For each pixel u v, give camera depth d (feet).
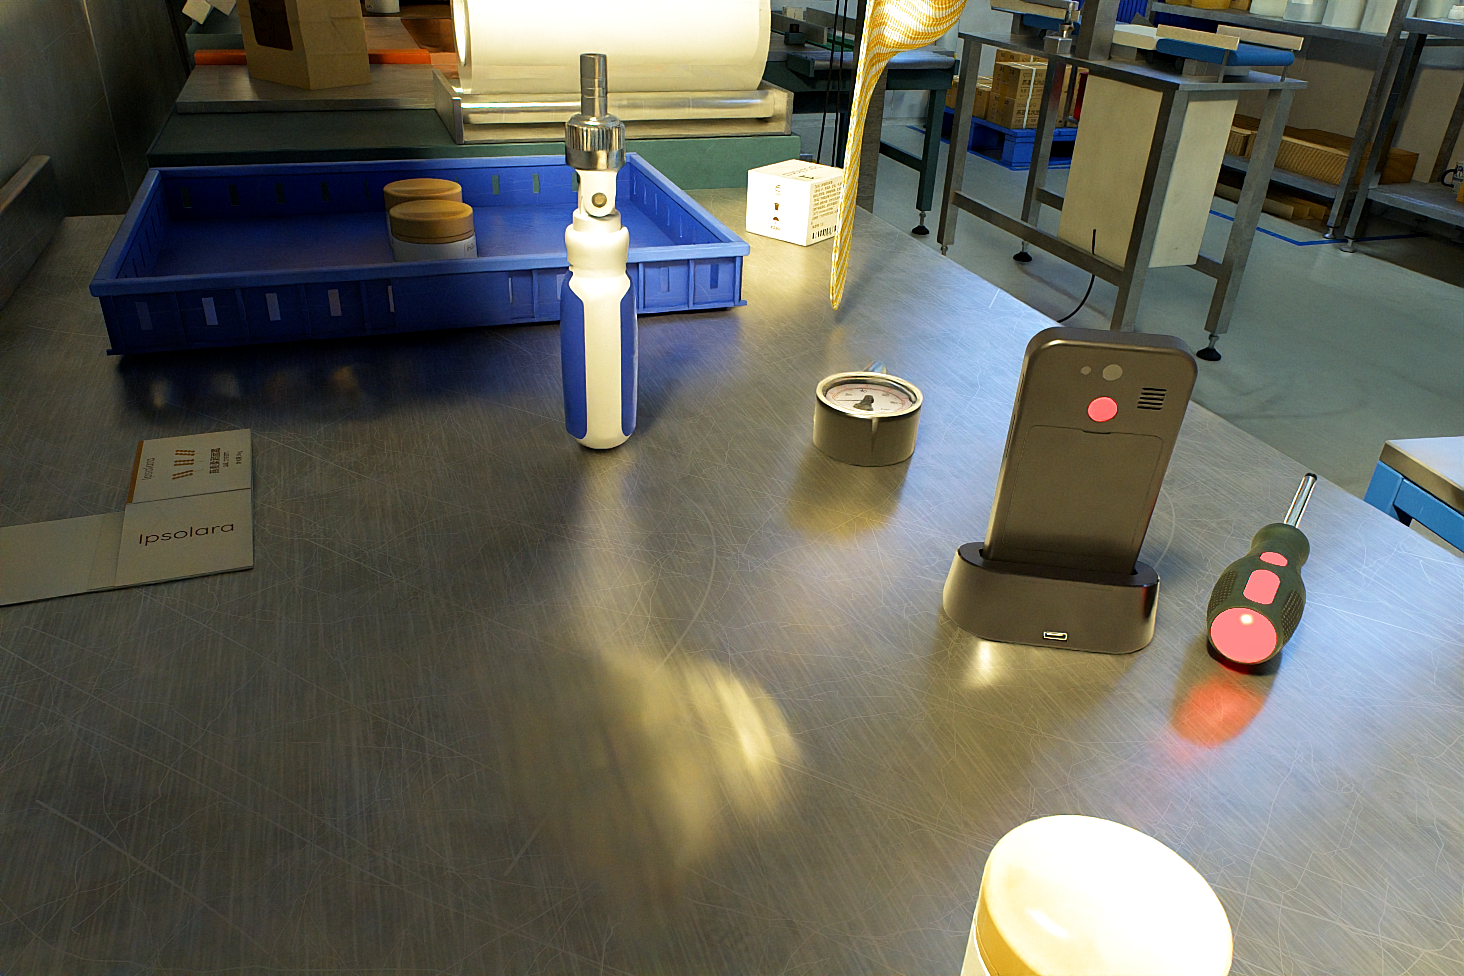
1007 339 2.368
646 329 2.337
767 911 1.006
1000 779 1.170
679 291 2.400
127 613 1.371
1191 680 1.335
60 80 3.409
